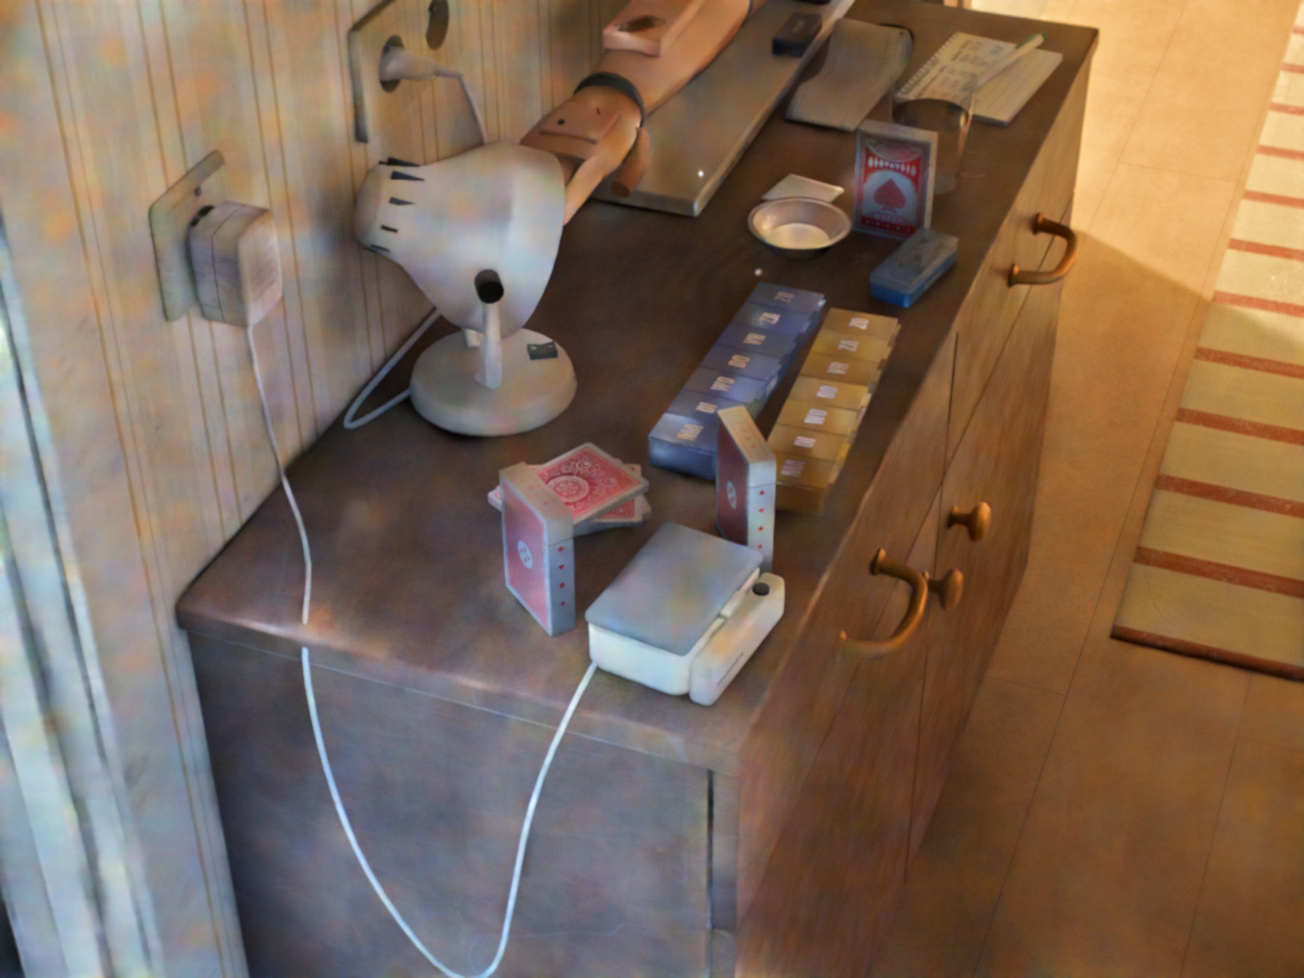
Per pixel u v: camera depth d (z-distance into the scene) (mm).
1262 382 2931
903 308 1608
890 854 1877
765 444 1315
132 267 1216
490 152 1417
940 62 1930
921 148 1632
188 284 1262
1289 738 2376
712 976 1369
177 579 1342
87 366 1172
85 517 1203
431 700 1312
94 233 1173
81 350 1164
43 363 1132
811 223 1701
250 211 1258
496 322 1395
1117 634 2513
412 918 1448
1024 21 2011
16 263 1091
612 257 1672
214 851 1472
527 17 1679
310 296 1431
